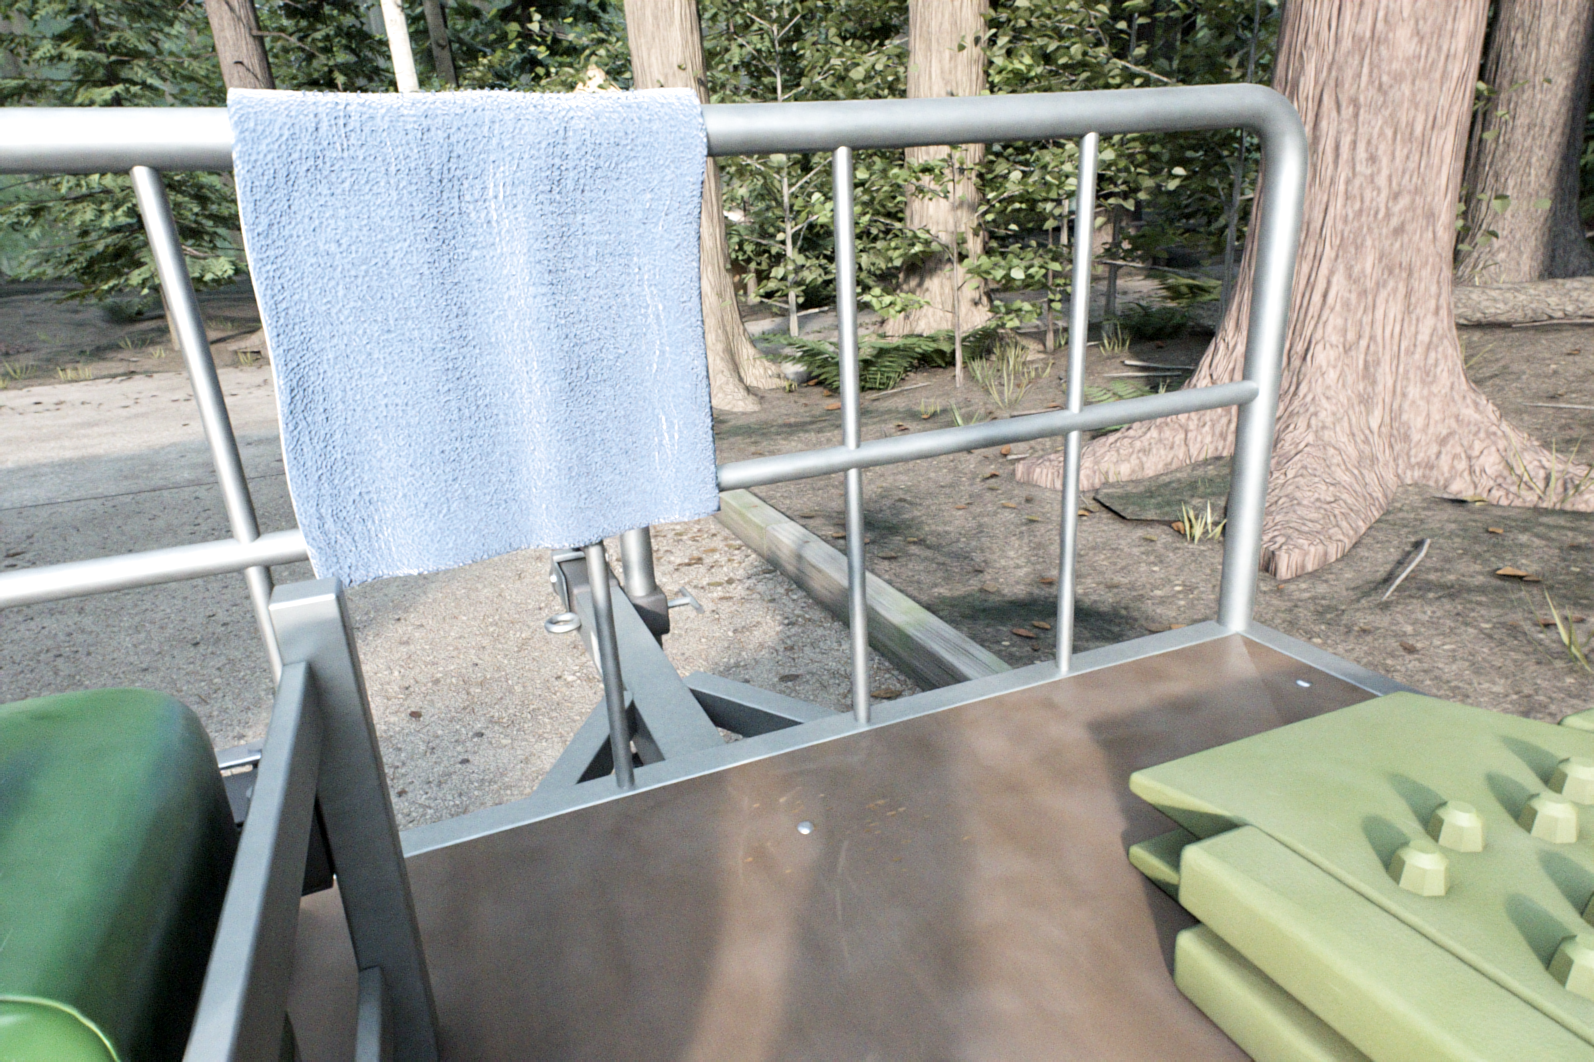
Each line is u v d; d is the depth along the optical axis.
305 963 0.522
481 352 0.532
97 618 2.791
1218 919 0.424
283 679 0.361
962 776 0.645
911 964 0.489
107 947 0.195
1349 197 2.703
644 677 1.016
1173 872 0.518
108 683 2.362
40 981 0.178
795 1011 0.466
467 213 0.513
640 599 1.249
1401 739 0.529
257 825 0.271
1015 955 0.491
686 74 5.197
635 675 1.022
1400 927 0.385
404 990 0.435
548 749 1.911
